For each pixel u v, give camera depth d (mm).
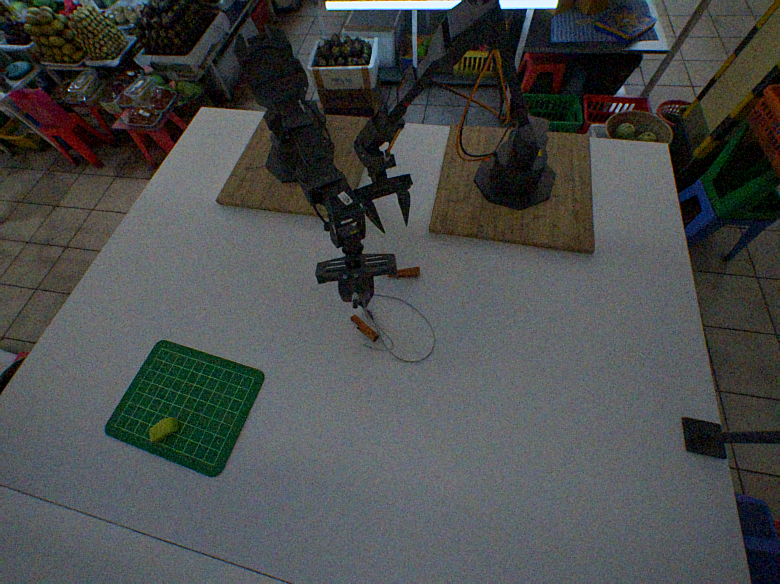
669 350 660
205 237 886
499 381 660
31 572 423
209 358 730
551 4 1559
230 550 573
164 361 735
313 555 560
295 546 568
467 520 564
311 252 836
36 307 1813
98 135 2247
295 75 553
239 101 2489
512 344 691
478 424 629
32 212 2144
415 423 639
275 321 759
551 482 578
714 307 1507
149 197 970
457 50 533
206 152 1037
